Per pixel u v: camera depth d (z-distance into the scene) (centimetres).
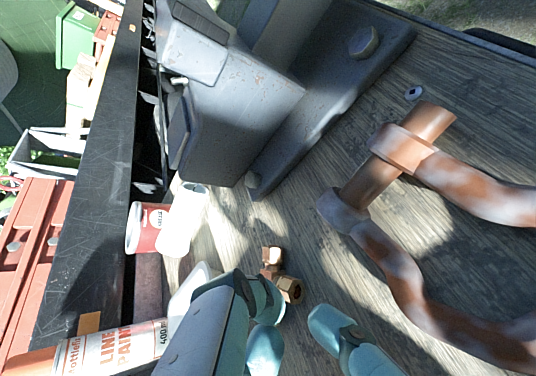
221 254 27.2
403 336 11.0
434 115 9.4
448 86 11.1
